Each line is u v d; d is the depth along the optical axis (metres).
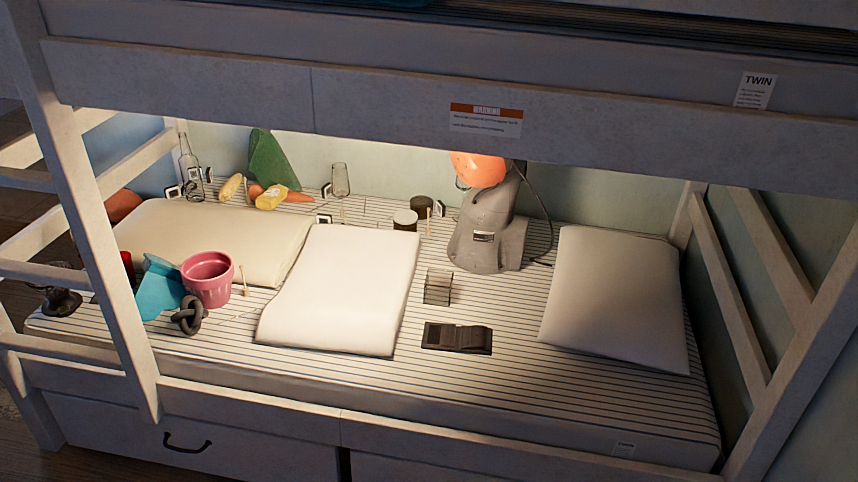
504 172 1.664
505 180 1.713
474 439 1.421
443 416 1.440
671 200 2.081
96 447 1.763
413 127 0.981
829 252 1.171
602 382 1.484
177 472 1.766
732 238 1.701
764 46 0.882
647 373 1.516
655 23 0.968
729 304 1.515
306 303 1.601
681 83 0.897
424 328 1.607
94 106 1.072
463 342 1.569
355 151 2.202
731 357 1.588
